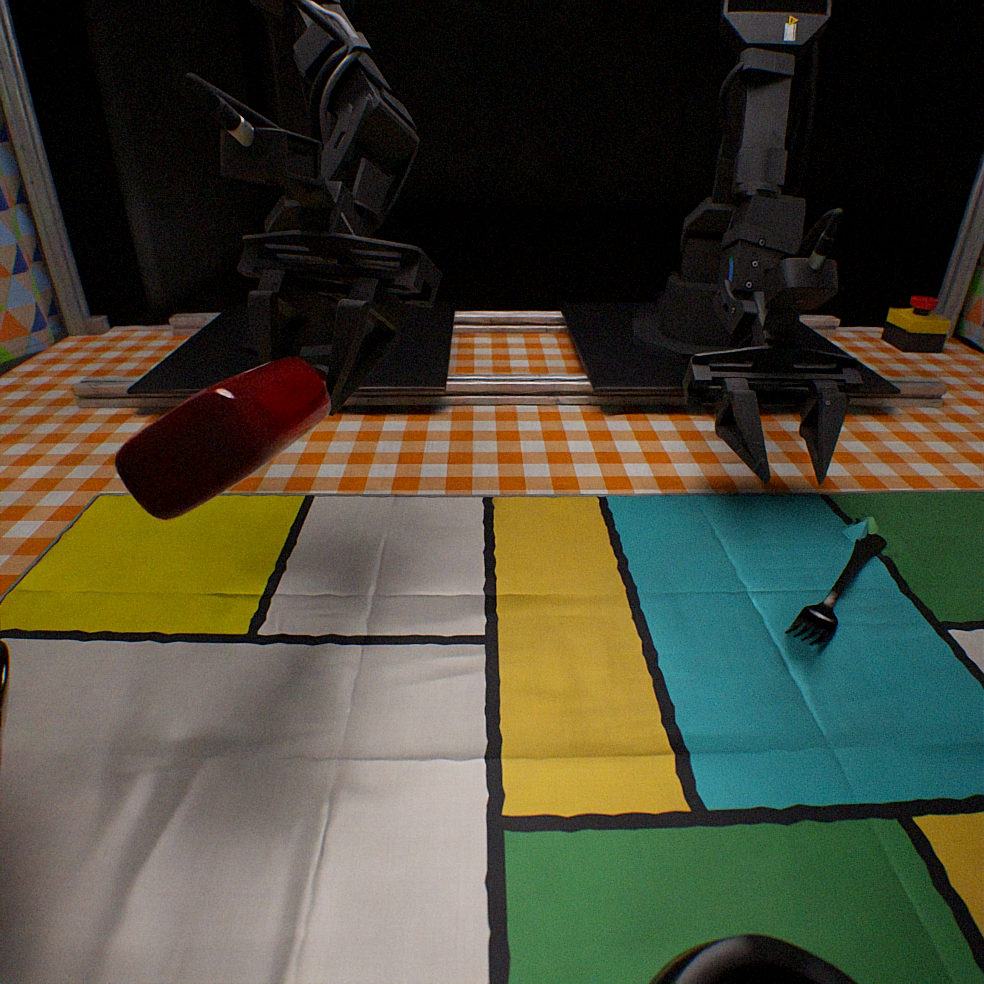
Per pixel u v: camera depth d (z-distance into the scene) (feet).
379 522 1.851
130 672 1.344
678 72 24.973
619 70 24.904
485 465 2.154
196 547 1.738
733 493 2.002
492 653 1.410
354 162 1.457
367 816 1.075
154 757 1.160
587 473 2.112
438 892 0.967
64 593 1.562
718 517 1.884
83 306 3.374
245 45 19.414
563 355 3.113
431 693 1.311
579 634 1.462
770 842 1.033
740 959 0.550
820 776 1.139
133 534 1.787
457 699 1.298
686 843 1.035
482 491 2.009
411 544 1.760
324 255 1.473
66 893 0.943
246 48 19.513
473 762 1.169
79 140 11.026
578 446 2.279
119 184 12.432
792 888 0.966
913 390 2.574
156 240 13.269
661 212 27.771
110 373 2.898
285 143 1.140
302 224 1.386
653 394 2.588
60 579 1.609
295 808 1.085
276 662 1.379
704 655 1.405
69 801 1.080
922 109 24.420
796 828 1.053
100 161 11.726
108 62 11.337
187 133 14.639
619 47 24.484
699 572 1.659
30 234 3.188
